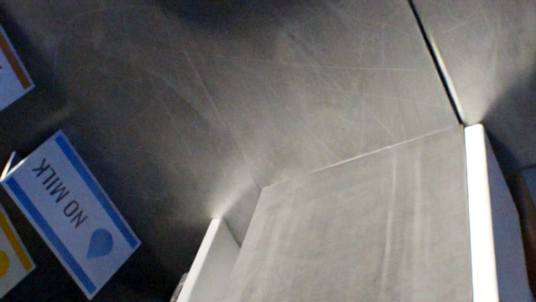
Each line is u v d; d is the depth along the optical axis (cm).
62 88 49.5
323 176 47.9
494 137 45.9
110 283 56.3
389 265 37.1
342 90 46.2
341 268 38.7
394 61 44.9
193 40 46.5
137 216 53.1
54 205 49.7
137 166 51.3
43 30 47.9
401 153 46.0
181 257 54.0
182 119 49.0
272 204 47.7
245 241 45.3
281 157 49.0
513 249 40.8
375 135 47.2
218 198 51.3
